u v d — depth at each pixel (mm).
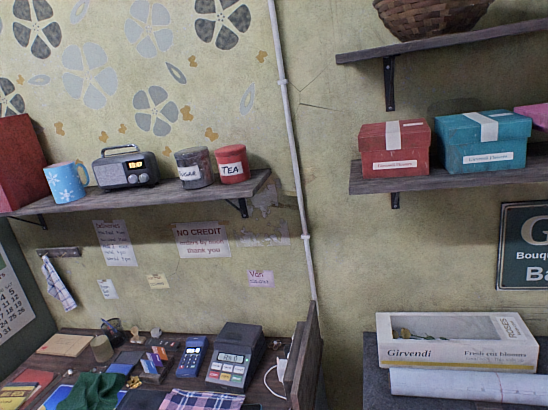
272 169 1152
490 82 918
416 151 825
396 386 994
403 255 1156
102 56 1143
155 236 1367
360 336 1316
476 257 1101
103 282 1527
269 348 1351
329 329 1338
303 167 1125
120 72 1150
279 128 1097
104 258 1475
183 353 1357
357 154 1070
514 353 1001
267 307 1368
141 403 1183
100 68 1162
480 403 950
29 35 1176
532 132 937
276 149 1124
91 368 1403
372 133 852
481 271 1114
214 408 1126
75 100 1228
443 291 1170
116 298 1544
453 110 963
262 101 1078
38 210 1162
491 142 772
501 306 1141
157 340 1475
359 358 1356
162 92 1141
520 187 995
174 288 1444
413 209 1092
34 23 1157
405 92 975
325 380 1439
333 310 1301
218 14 1014
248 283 1346
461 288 1151
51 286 1548
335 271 1238
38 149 1281
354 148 1065
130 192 1150
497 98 927
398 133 818
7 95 1287
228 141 1152
